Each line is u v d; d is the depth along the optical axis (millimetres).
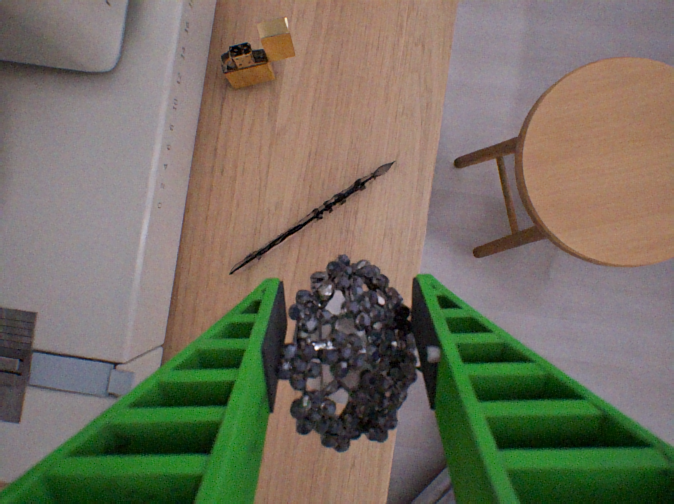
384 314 119
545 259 1117
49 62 287
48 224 311
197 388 84
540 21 1129
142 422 74
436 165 1129
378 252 380
